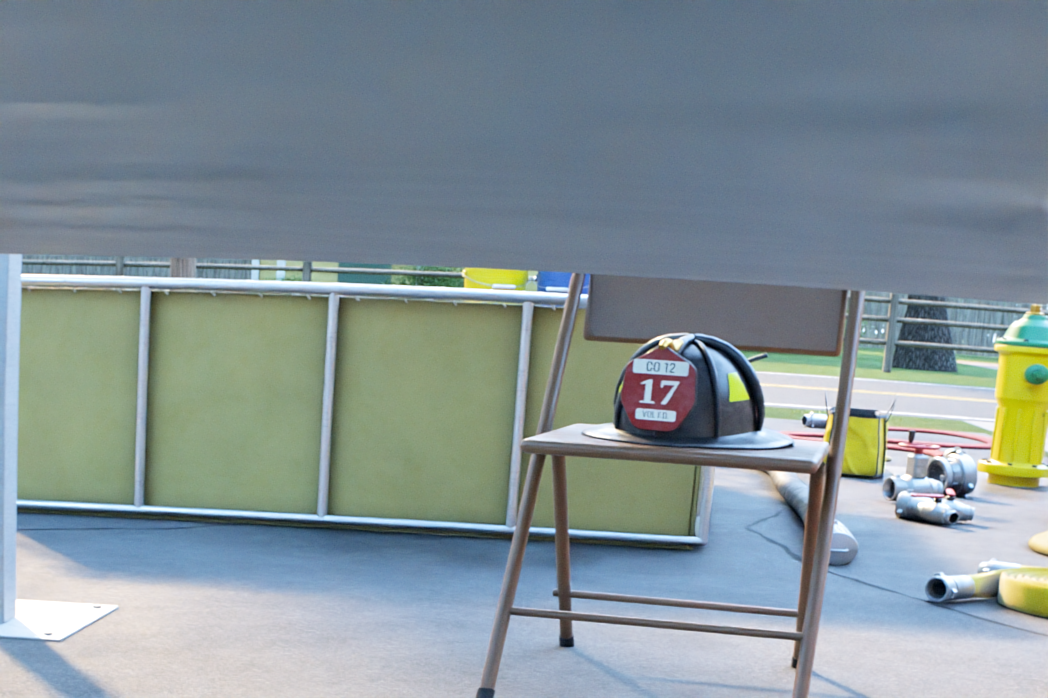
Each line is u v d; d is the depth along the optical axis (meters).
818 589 2.419
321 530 4.161
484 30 0.094
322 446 4.112
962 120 0.121
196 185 0.247
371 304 4.023
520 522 2.531
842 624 3.247
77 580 3.318
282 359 4.084
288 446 4.150
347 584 3.411
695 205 0.243
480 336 4.024
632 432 2.404
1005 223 0.231
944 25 0.082
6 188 0.263
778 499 5.389
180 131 0.162
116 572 3.429
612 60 0.103
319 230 0.406
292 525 4.211
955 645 3.096
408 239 0.444
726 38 0.092
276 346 4.076
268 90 0.127
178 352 4.102
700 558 4.008
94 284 4.034
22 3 0.088
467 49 0.102
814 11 0.081
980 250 0.312
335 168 0.205
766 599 3.484
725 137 0.146
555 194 0.236
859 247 0.339
